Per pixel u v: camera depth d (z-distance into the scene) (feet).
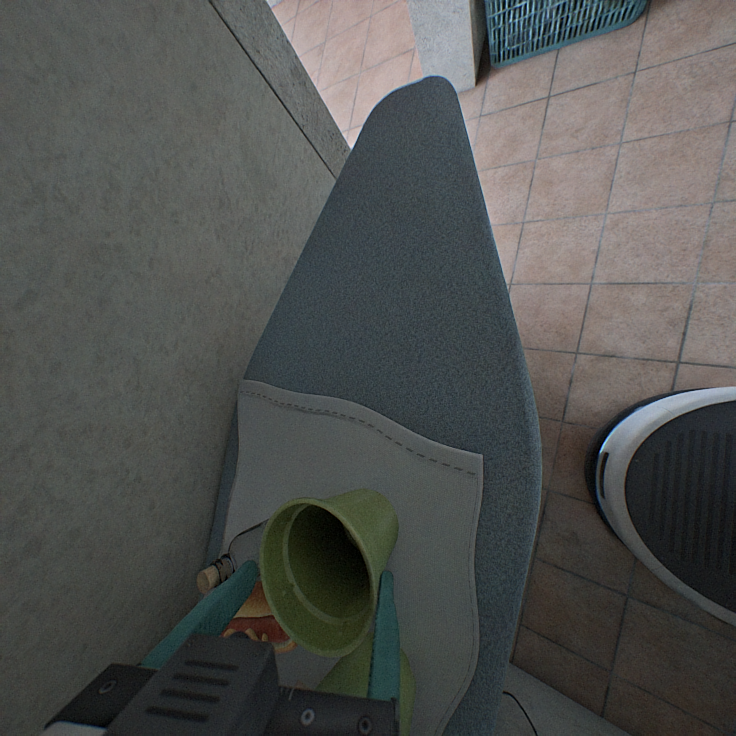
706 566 1.793
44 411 0.704
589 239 2.923
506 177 3.372
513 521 0.619
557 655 2.781
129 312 0.822
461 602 0.653
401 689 0.619
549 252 3.090
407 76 4.167
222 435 1.185
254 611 0.778
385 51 4.401
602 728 2.499
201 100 0.888
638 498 1.976
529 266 3.176
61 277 0.688
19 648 0.743
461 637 0.647
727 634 2.267
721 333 2.414
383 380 0.802
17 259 0.624
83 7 0.642
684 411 1.897
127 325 0.824
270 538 0.610
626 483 2.013
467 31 3.108
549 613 2.838
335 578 0.675
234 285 1.108
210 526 1.215
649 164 2.735
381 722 0.265
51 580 0.776
